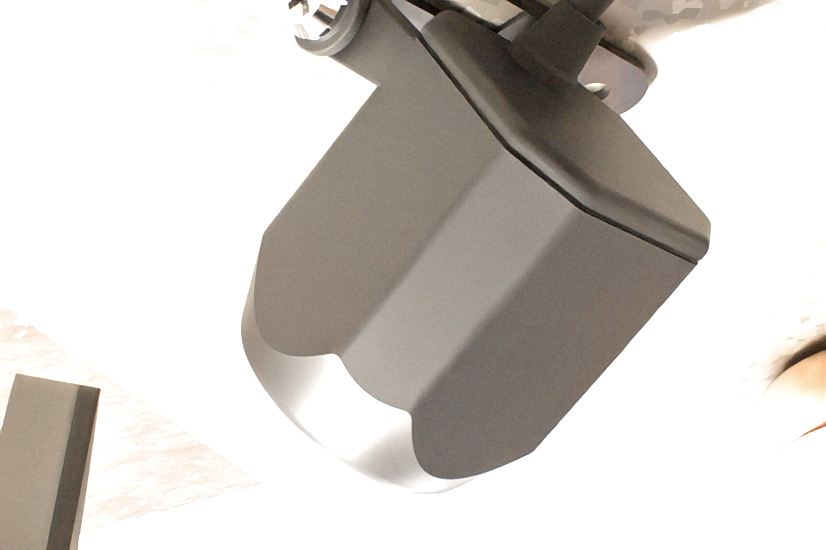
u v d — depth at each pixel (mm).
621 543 389
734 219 270
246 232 256
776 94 242
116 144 232
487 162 177
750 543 401
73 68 217
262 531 2926
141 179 240
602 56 226
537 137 176
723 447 349
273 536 2951
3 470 135
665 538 390
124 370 288
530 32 195
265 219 253
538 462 342
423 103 185
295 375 188
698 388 323
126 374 289
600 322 188
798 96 243
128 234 252
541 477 349
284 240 194
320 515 352
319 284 188
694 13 223
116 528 2834
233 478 2720
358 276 185
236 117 231
